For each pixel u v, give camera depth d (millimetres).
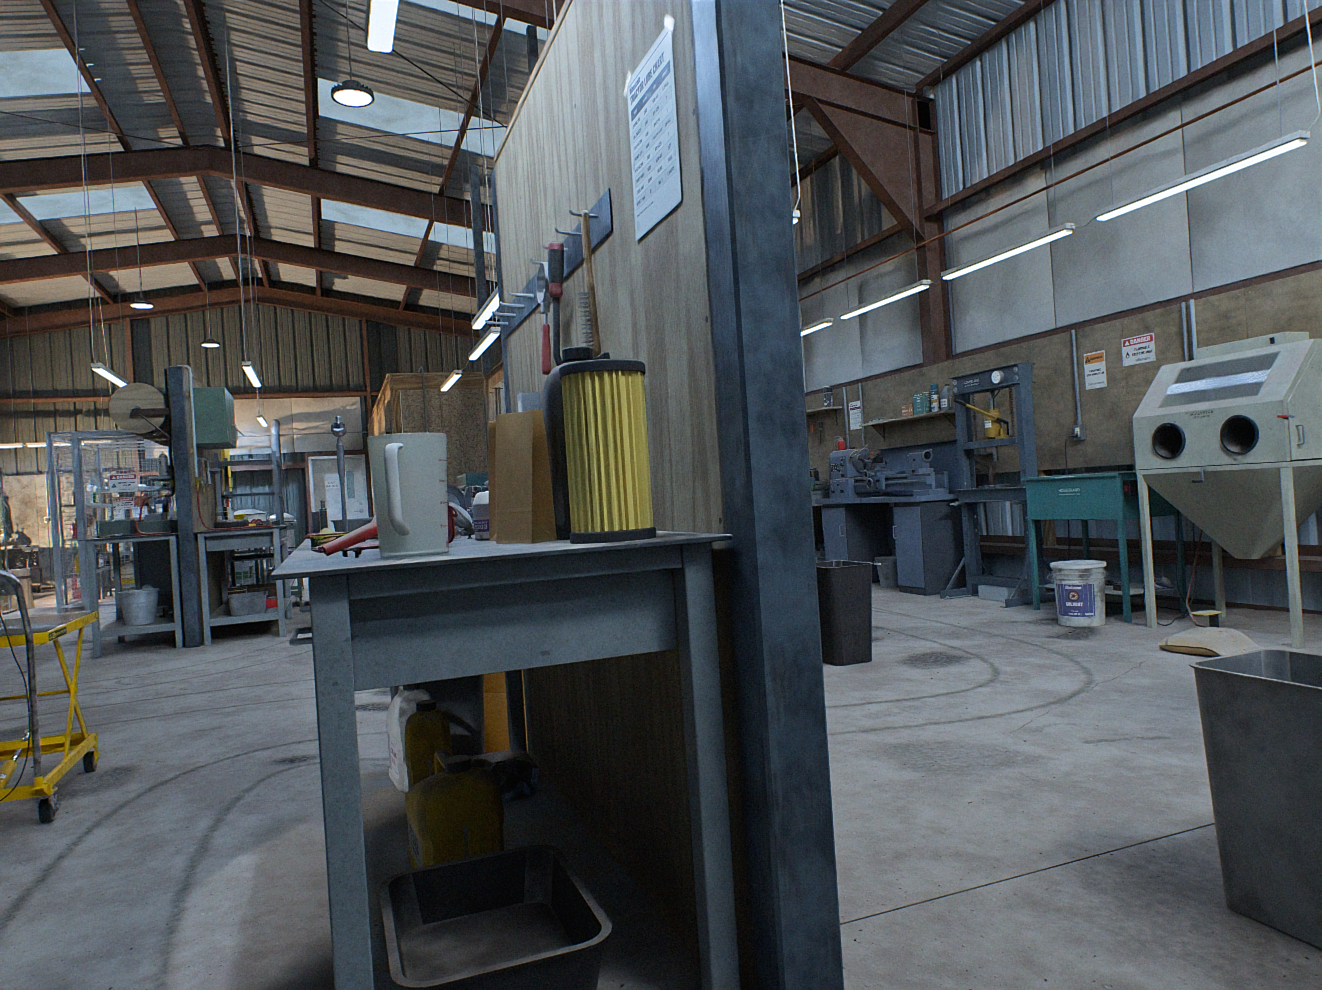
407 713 2346
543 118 2136
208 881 2402
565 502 1417
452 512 1451
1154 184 5845
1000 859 2216
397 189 11135
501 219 2681
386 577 1127
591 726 2062
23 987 1904
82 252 12923
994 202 7262
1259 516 4627
